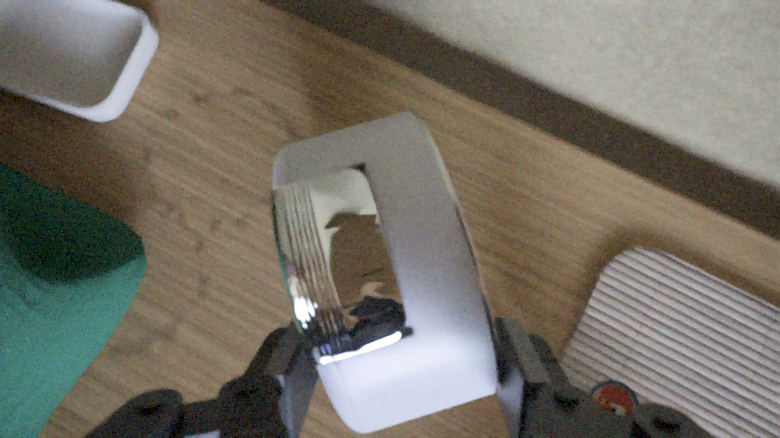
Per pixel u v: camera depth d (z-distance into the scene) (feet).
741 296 0.679
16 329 0.565
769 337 0.666
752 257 0.703
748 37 0.547
